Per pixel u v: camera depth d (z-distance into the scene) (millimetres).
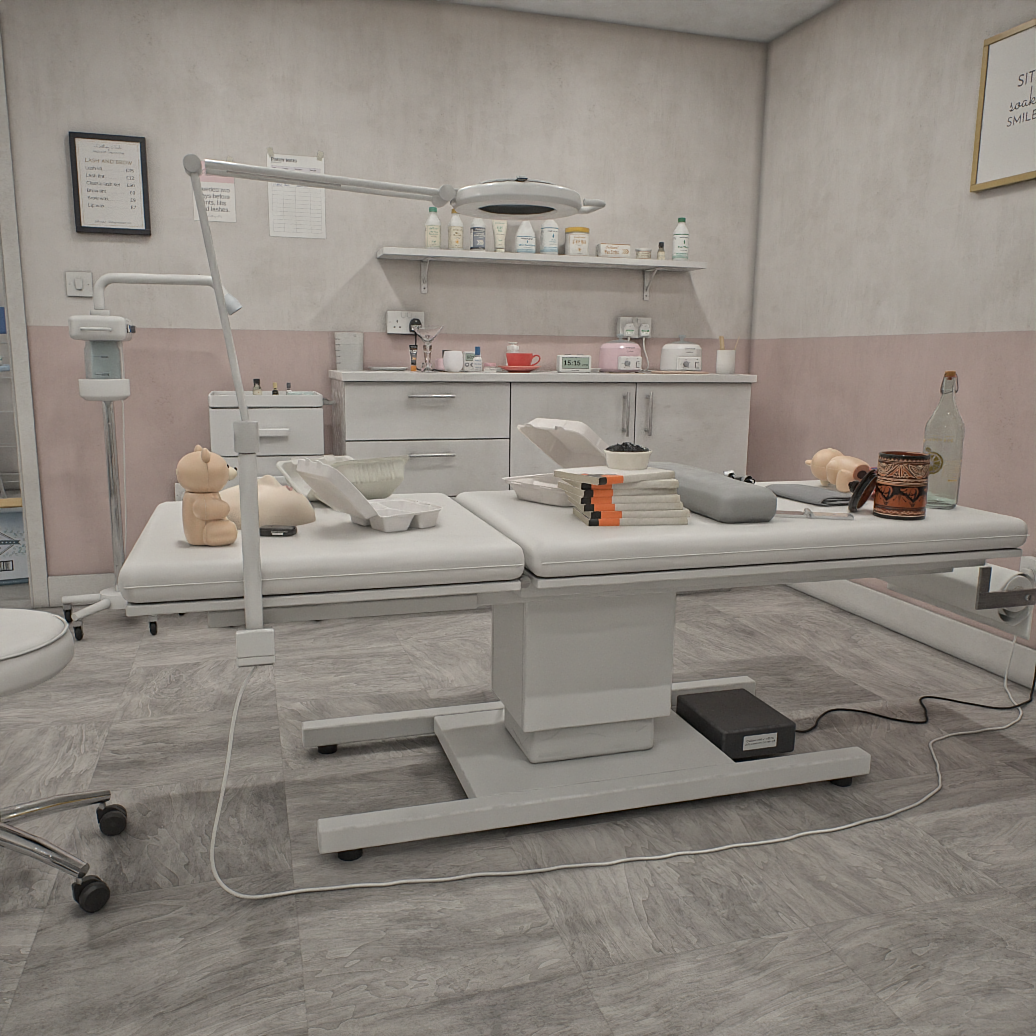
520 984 1360
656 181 3748
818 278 3519
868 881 1640
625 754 1998
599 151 3655
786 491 2171
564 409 3282
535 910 1543
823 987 1361
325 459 2149
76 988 1341
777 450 3839
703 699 2248
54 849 1523
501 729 2125
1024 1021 1295
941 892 1609
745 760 2131
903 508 1881
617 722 1979
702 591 3665
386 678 2647
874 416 3237
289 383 3322
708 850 1728
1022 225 2594
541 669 1874
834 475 2297
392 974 1379
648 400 3373
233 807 1882
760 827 1826
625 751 2001
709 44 3710
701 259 3870
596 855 1716
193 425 3388
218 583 1449
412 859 1695
